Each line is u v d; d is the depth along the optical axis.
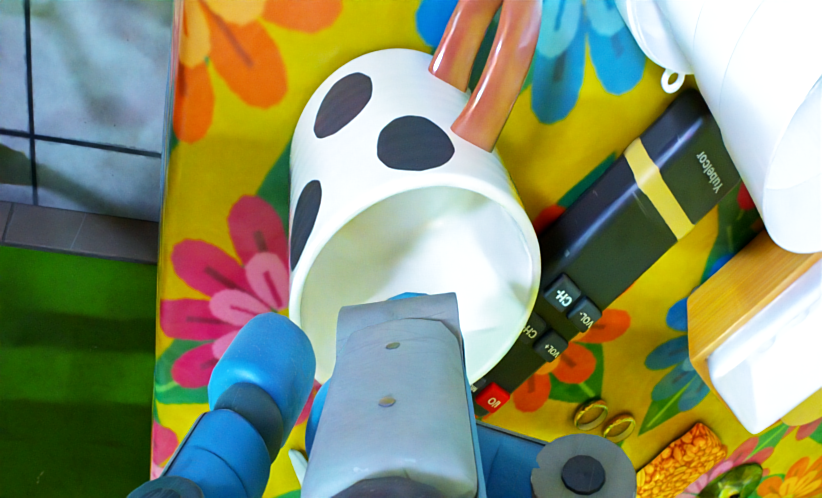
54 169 1.116
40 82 1.021
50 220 1.138
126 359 1.038
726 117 0.193
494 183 0.209
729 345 0.341
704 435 0.455
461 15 0.235
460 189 0.288
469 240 0.282
